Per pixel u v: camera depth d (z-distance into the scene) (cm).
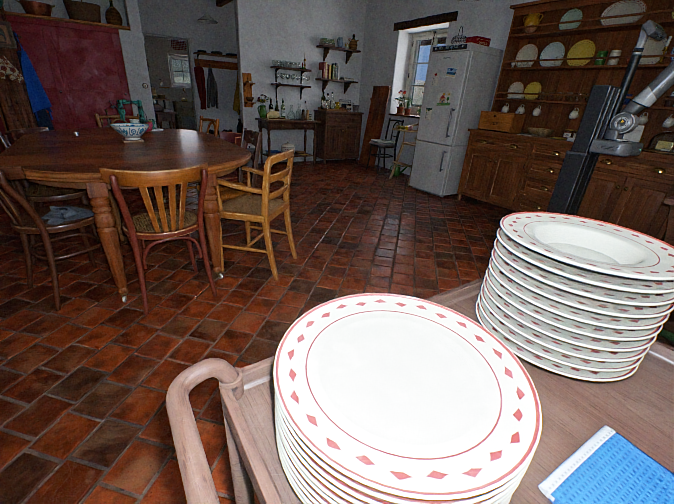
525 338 47.0
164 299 194.7
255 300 198.7
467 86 384.8
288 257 254.0
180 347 158.9
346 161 655.0
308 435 25.9
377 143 548.3
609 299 37.5
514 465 24.5
